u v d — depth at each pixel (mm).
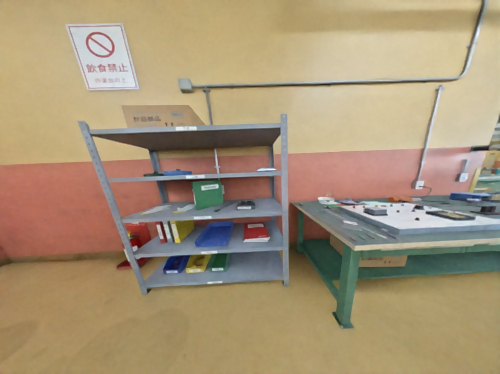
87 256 1323
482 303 744
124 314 766
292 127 1080
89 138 640
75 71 944
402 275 814
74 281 1033
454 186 1251
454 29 947
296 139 1104
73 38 892
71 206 1190
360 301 784
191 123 706
